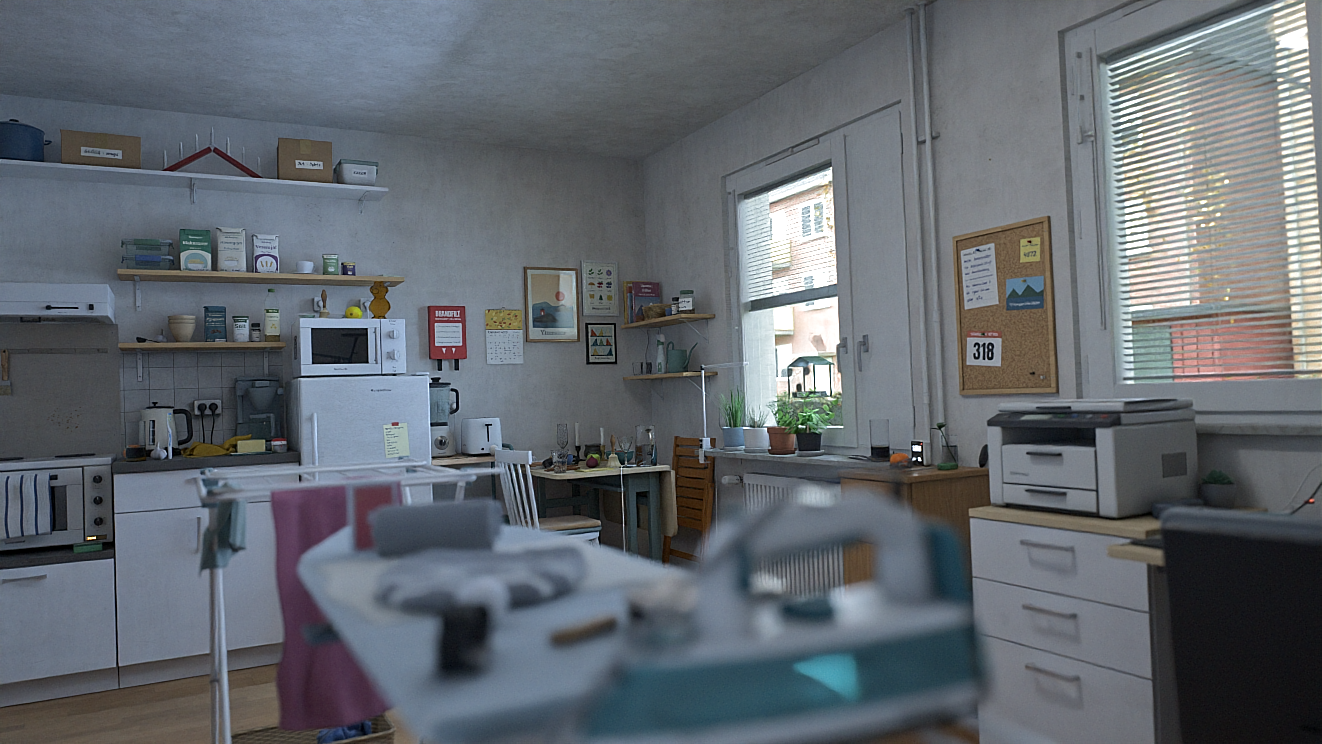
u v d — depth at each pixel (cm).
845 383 376.7
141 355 401.7
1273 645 117.9
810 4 324.0
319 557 113.6
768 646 51.6
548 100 418.4
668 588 74.0
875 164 357.7
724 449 429.4
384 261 456.7
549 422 496.5
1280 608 116.8
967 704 55.0
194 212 415.6
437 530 108.8
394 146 461.4
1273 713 118.8
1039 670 224.4
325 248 443.1
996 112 302.4
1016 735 53.9
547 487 494.3
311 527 159.2
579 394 505.8
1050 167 284.1
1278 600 116.9
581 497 462.0
